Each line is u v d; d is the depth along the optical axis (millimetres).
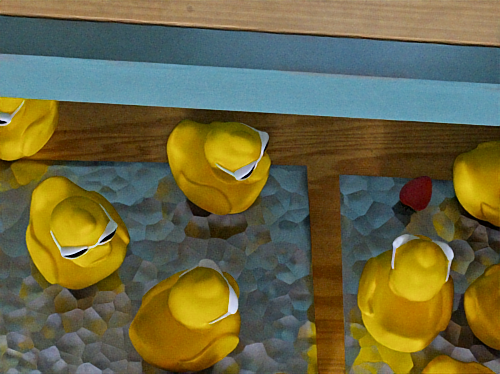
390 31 414
